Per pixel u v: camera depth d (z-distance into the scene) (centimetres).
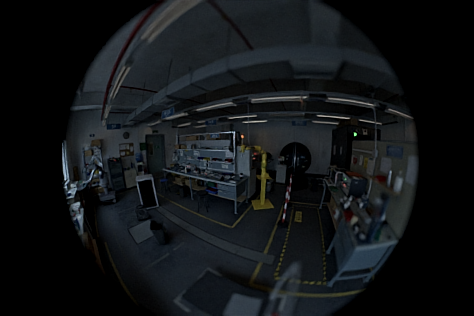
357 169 196.5
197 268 128.1
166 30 80.6
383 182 92.9
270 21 84.6
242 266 138.9
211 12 69.0
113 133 317.1
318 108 450.4
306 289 84.0
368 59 45.5
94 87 110.5
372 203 118.5
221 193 299.5
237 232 219.3
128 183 362.2
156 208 274.7
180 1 22.6
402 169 57.1
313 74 100.0
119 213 205.7
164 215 250.8
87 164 206.0
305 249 157.4
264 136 683.5
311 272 109.0
